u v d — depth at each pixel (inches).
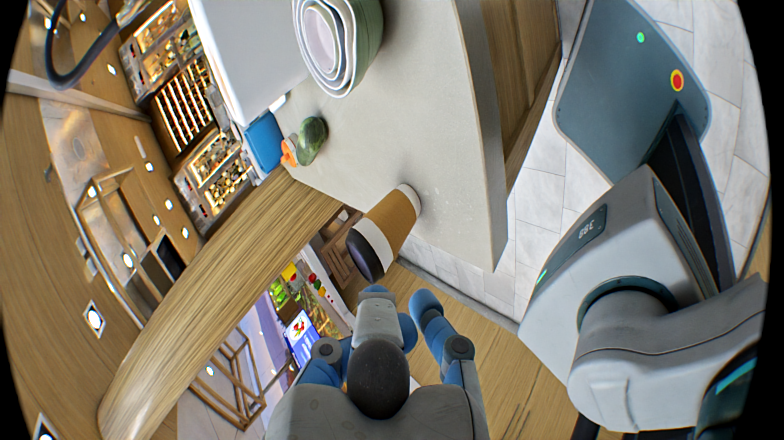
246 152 72.84
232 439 63.31
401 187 12.69
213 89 69.36
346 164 17.60
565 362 10.79
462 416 2.16
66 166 22.16
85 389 12.64
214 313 28.68
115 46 75.58
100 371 19.57
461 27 6.18
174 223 113.95
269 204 34.00
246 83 10.05
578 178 33.23
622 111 16.33
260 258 32.85
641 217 4.74
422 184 11.86
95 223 35.16
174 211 122.49
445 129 8.85
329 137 17.42
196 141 164.66
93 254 27.86
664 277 4.07
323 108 15.69
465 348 5.18
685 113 8.38
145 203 81.25
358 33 6.21
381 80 10.05
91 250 27.31
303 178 30.34
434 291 90.40
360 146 14.61
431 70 7.83
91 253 27.22
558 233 42.15
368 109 11.95
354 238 11.02
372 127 12.55
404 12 7.20
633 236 5.04
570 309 9.01
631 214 5.32
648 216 4.40
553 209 40.84
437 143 9.59
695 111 6.98
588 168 30.68
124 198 59.32
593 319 6.83
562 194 37.59
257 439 79.29
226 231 31.57
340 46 6.83
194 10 8.10
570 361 10.38
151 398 20.86
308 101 16.94
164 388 22.80
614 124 17.91
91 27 37.64
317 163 22.71
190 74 142.69
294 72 11.82
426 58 7.70
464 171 9.22
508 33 11.33
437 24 6.60
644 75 12.06
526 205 46.31
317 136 15.87
